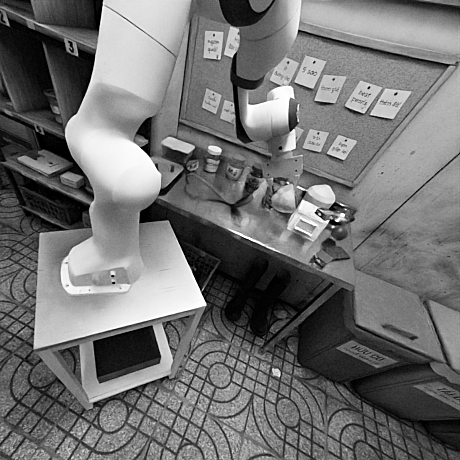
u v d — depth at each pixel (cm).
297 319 106.9
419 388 110.4
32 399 106.2
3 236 161.9
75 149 41.9
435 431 129.0
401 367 114.6
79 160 41.8
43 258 65.6
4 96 124.7
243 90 56.3
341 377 132.2
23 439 97.6
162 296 65.0
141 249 75.0
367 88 83.0
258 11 32.8
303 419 122.3
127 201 38.1
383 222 109.1
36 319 54.2
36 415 102.9
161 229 83.2
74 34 87.7
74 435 100.8
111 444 101.1
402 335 98.2
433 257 110.0
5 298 133.8
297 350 147.8
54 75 96.5
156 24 30.5
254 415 118.9
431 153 88.2
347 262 89.1
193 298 66.6
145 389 117.0
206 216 90.9
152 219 171.3
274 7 39.8
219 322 150.3
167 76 35.8
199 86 103.3
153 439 104.8
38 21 85.5
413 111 82.1
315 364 133.9
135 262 62.7
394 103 82.8
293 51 84.7
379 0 72.8
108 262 57.4
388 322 101.4
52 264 64.9
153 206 162.6
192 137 120.3
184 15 32.3
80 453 97.7
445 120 82.1
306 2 78.0
